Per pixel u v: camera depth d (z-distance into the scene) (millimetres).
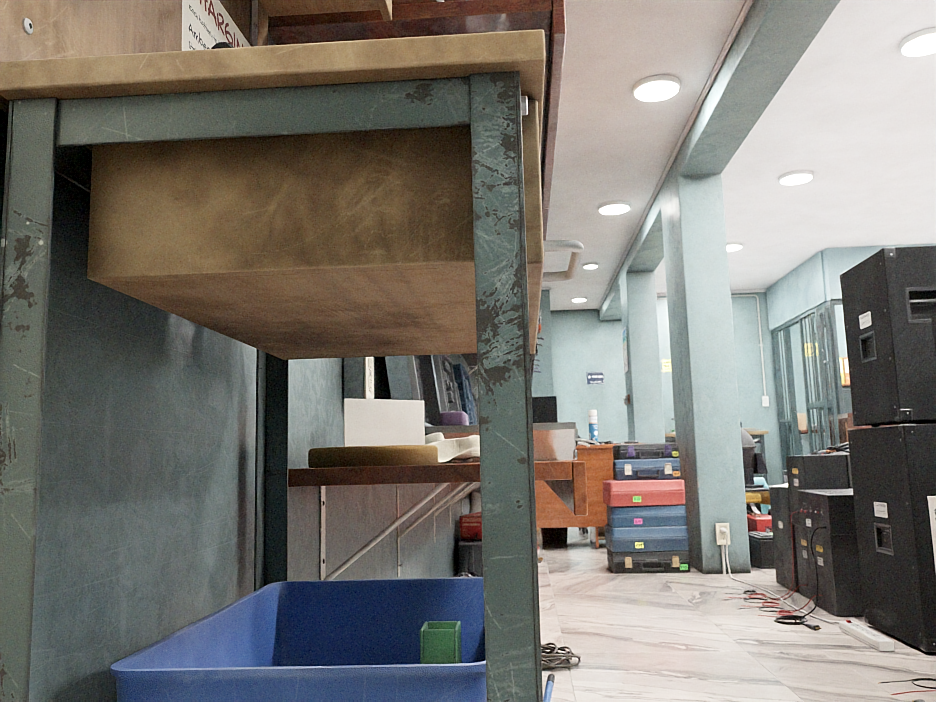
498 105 465
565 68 3650
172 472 731
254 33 958
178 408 748
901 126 4803
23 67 474
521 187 457
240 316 644
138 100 483
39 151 479
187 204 506
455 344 830
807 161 5339
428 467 959
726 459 4440
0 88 474
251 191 504
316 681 486
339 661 830
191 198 506
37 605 523
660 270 8357
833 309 7555
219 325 682
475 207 457
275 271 499
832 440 7456
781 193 5983
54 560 544
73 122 484
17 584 444
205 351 817
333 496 1338
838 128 4807
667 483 4498
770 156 5231
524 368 442
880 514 2804
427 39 460
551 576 4438
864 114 4617
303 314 643
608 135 4422
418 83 473
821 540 3269
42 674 526
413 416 1298
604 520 5715
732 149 4295
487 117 464
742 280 8946
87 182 560
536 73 471
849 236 7234
